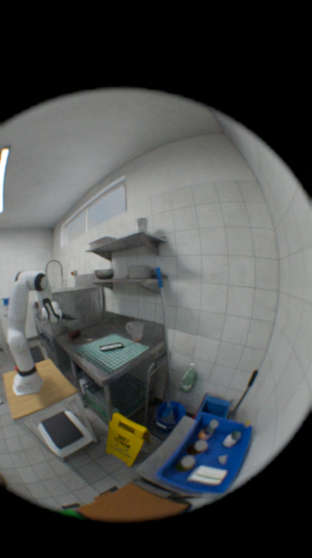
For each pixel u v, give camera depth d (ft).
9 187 2.906
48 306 2.781
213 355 2.723
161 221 3.161
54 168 2.961
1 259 7.147
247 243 1.757
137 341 3.836
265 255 1.494
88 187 4.917
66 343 3.739
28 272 2.041
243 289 2.050
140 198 3.418
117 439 2.107
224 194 1.727
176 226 2.900
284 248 0.904
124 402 3.854
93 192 5.025
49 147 1.713
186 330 3.239
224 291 2.394
